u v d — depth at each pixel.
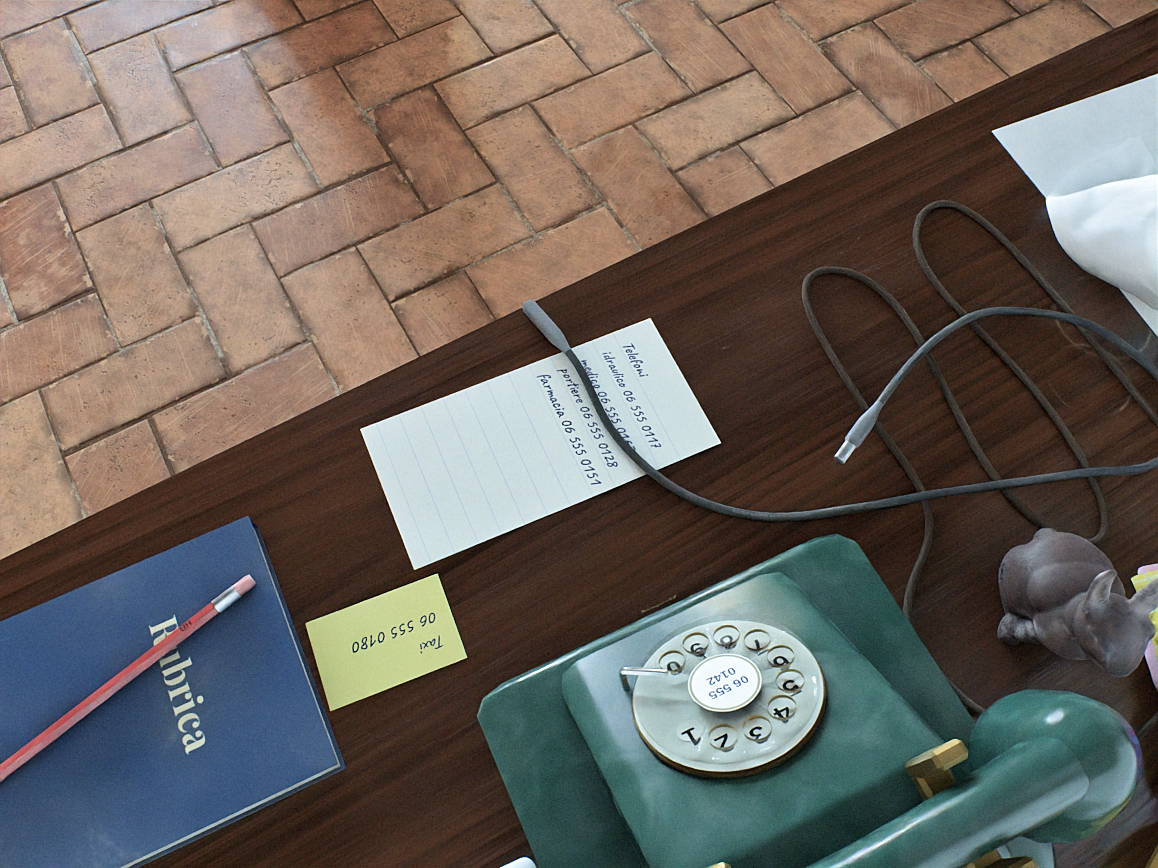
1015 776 0.344
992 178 0.641
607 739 0.425
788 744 0.396
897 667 0.462
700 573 0.519
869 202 0.632
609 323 0.590
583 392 0.568
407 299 1.528
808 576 0.486
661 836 0.380
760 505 0.536
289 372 1.469
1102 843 0.458
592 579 0.518
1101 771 0.344
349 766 0.475
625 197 1.619
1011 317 0.592
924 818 0.338
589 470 0.546
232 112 1.707
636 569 0.520
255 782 0.454
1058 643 0.459
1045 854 0.419
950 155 0.650
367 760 0.476
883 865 0.328
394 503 0.536
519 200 1.616
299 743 0.462
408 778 0.472
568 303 0.596
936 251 0.614
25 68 1.761
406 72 1.750
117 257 1.566
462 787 0.470
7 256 1.568
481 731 0.482
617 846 0.426
